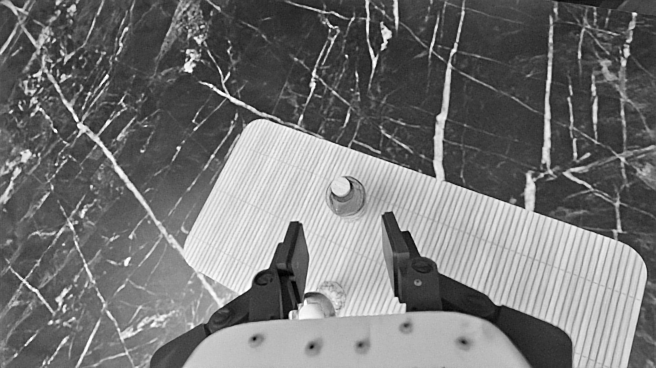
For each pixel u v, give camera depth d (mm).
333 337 73
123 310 322
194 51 408
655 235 243
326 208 302
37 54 479
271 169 328
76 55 458
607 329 229
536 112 290
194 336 98
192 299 309
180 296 313
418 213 282
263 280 111
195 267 314
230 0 421
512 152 284
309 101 347
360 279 277
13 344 339
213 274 308
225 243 315
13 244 379
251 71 378
